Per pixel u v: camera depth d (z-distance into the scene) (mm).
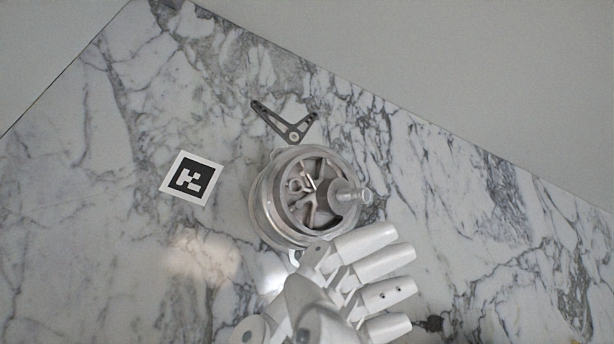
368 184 347
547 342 352
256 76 348
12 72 235
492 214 392
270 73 356
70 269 235
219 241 276
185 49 331
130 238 254
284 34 349
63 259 235
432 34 275
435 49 290
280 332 84
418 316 312
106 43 305
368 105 387
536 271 383
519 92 303
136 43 315
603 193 423
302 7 301
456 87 329
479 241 370
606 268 425
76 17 271
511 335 340
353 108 378
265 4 315
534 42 247
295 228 174
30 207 240
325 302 61
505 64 277
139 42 317
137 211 263
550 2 214
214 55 340
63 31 264
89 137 271
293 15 315
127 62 305
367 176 350
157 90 305
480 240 371
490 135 390
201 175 290
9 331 212
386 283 121
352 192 167
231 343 82
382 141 375
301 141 338
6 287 219
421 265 334
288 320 87
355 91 388
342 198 174
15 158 248
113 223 254
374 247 104
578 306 386
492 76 296
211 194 288
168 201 273
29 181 245
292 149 198
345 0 274
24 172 246
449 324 320
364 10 277
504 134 377
